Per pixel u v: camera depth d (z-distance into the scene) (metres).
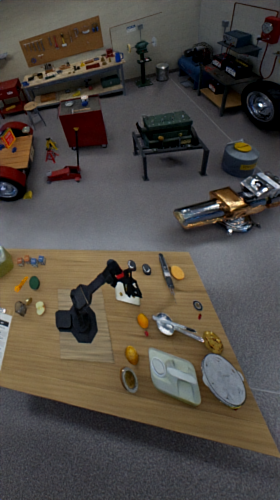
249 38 2.942
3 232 3.060
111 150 3.591
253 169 2.472
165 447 1.412
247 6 2.927
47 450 1.551
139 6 4.110
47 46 4.830
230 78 3.132
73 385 1.252
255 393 1.455
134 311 1.411
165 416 1.075
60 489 1.419
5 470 1.544
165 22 4.209
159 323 1.314
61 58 4.952
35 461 1.532
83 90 5.052
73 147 3.829
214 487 1.266
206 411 1.049
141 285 1.503
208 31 3.902
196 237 2.252
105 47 4.675
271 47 2.706
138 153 3.356
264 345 1.593
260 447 0.940
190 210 2.137
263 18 2.725
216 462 1.320
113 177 3.166
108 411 1.142
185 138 2.596
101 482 1.392
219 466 1.308
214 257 2.078
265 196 1.995
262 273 1.887
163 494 1.298
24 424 1.676
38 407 1.719
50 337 1.449
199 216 2.097
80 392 1.223
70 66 4.900
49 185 3.448
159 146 2.678
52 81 4.742
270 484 1.222
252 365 1.543
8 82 5.372
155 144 2.716
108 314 1.442
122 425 1.529
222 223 2.218
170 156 3.122
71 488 1.409
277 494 1.197
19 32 4.757
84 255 1.774
